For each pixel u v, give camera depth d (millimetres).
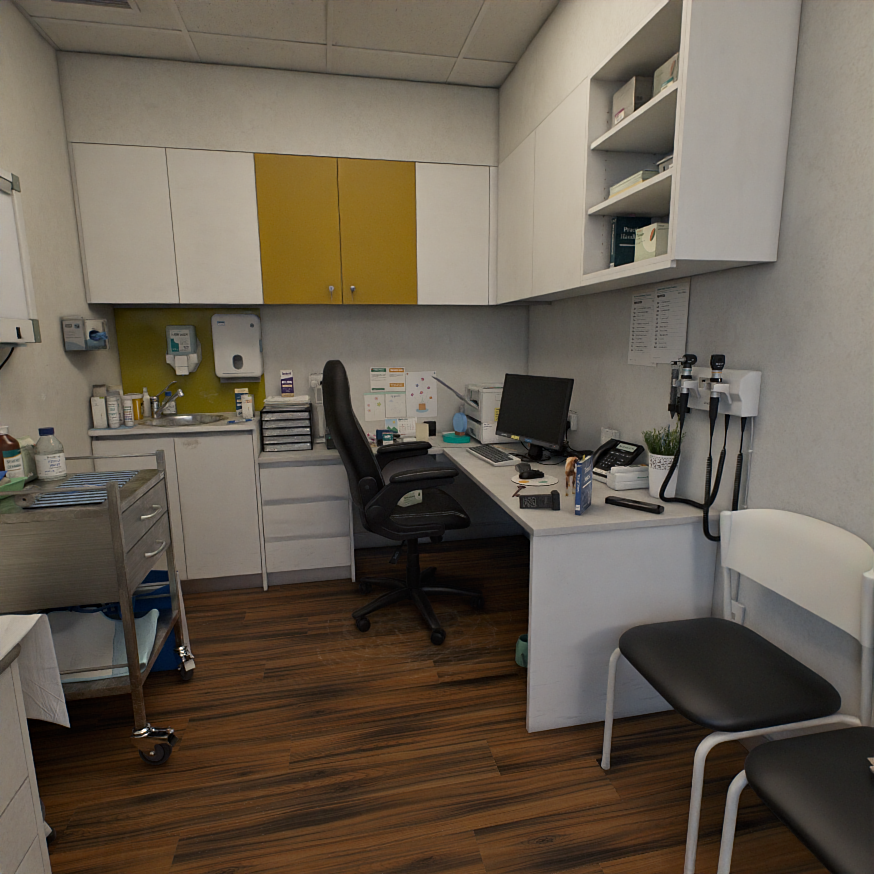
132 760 1725
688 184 1463
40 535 1529
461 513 2432
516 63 2589
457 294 2979
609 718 1637
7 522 1506
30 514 1514
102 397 2598
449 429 3472
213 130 2608
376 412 3355
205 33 2312
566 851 1404
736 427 1742
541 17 2229
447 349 3379
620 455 2253
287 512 2851
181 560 2783
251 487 2791
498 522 3643
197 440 2697
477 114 2841
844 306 1364
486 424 3028
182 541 2767
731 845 1153
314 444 3111
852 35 1312
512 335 3449
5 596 1538
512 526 3669
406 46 2438
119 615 1962
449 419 3460
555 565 1737
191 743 1796
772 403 1597
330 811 1531
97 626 1931
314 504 2873
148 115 2543
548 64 2235
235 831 1471
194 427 2665
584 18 1927
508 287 2823
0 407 1893
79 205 2546
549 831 1462
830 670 1449
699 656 1408
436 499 2621
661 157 2004
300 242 2770
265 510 2826
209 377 3120
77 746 1788
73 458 1950
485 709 1948
